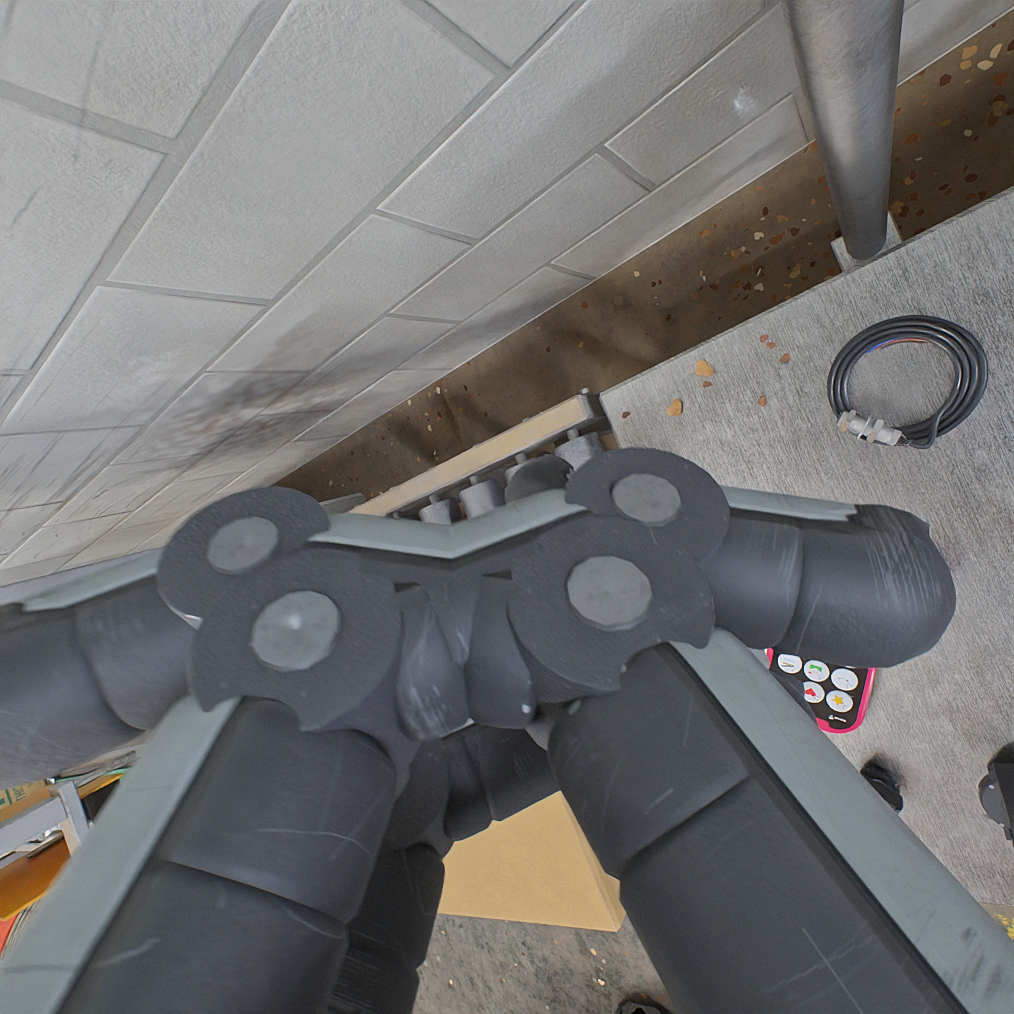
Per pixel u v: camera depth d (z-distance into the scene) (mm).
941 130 855
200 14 383
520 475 114
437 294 941
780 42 653
